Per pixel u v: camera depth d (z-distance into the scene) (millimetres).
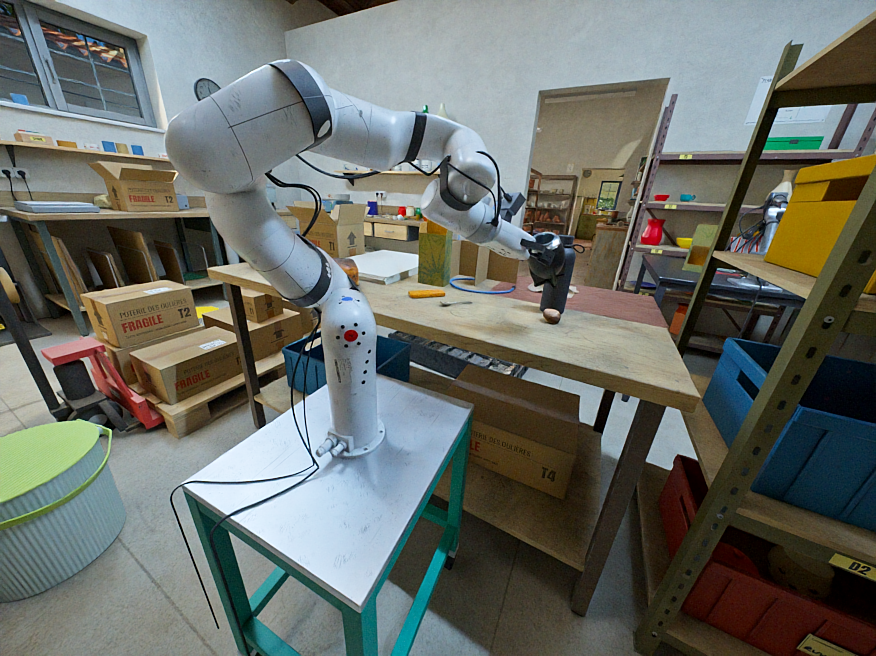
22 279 2451
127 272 2914
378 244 4104
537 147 8016
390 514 500
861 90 745
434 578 783
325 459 596
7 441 926
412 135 492
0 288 1129
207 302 3134
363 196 3987
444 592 926
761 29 2060
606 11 2390
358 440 606
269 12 3623
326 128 361
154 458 1324
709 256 967
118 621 827
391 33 3208
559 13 2526
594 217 10740
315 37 3635
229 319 1924
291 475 555
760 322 2507
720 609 750
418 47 3123
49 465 855
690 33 2217
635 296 1148
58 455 889
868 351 2053
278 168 4117
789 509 609
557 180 8025
